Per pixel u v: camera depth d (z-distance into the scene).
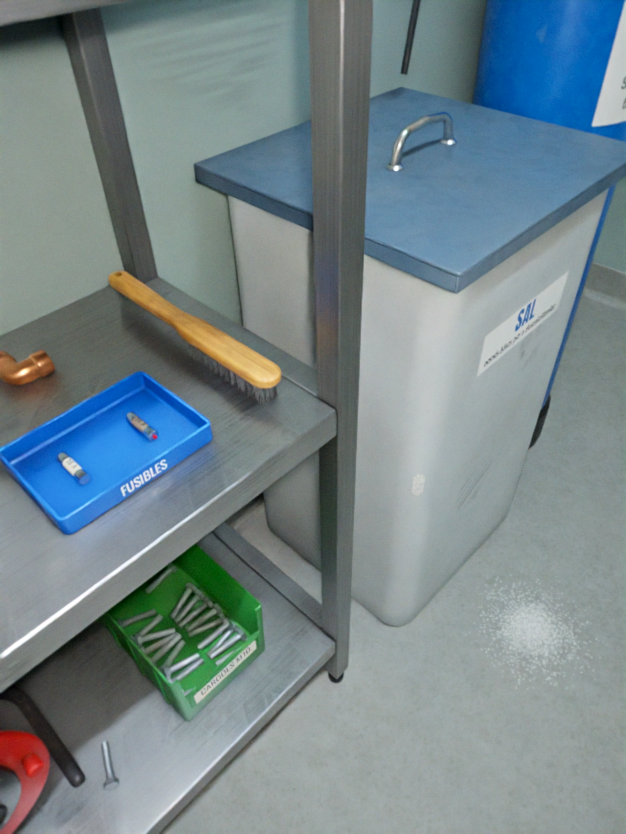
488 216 0.644
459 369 0.709
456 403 0.753
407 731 0.966
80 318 0.709
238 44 0.748
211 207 0.835
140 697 0.854
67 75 0.624
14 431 0.577
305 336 0.812
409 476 0.817
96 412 0.586
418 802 0.895
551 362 0.964
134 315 0.711
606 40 0.822
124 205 0.693
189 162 0.777
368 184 0.708
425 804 0.893
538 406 1.029
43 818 0.750
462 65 1.086
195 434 0.539
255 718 0.830
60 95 0.628
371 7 0.382
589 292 1.837
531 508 1.275
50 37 0.596
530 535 1.227
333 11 0.372
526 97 0.894
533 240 0.650
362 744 0.954
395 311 0.670
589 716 0.976
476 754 0.940
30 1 0.251
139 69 0.675
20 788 0.664
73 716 0.837
